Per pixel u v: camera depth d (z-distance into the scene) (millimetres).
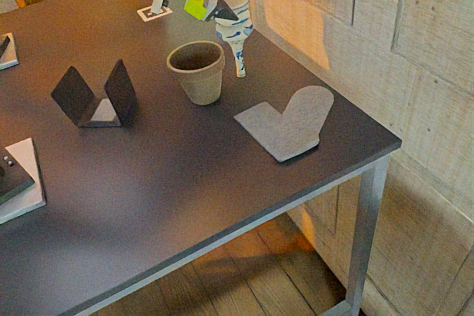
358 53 751
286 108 757
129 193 656
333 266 1392
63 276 561
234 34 752
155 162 701
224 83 849
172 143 732
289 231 1578
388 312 1133
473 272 727
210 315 1382
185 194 638
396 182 821
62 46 1073
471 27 518
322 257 1460
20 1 2034
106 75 936
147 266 553
